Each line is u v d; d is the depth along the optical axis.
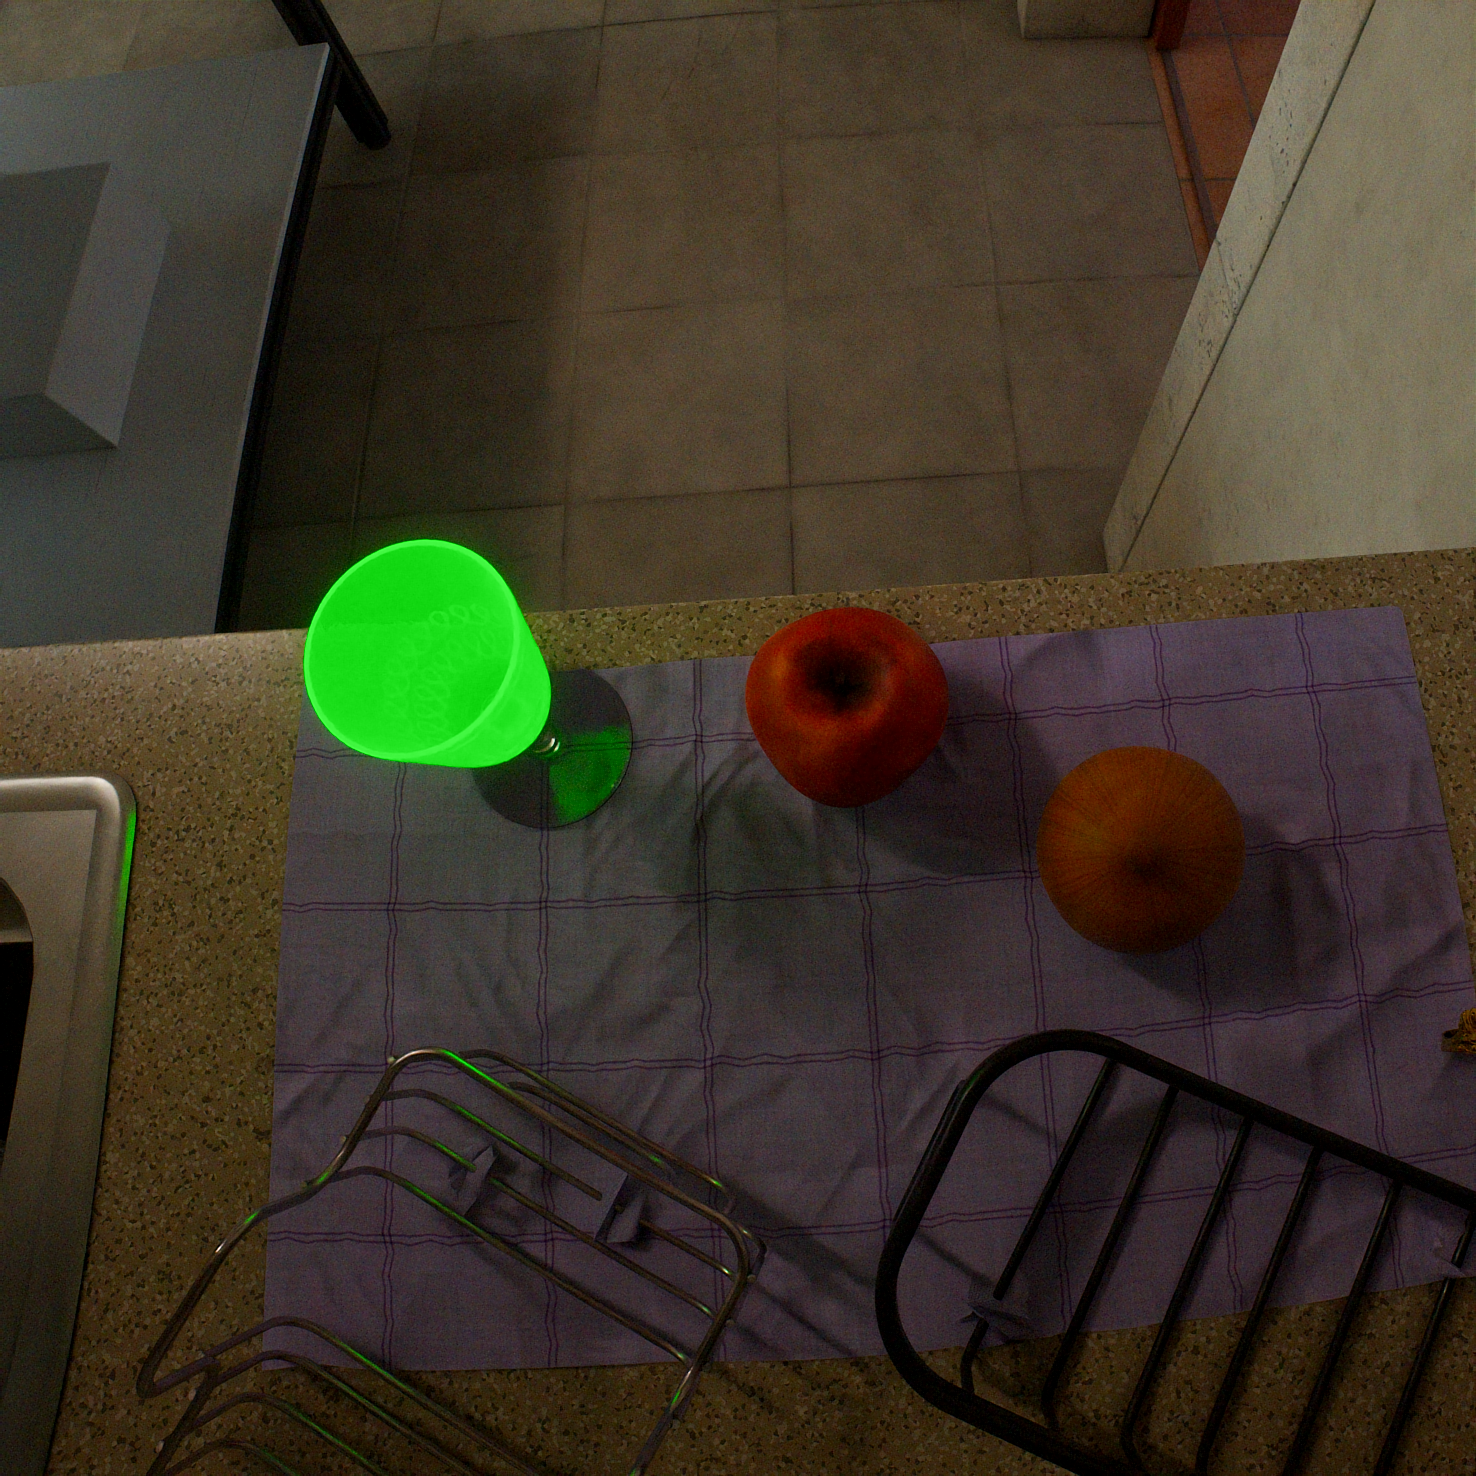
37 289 1.157
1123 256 1.601
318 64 1.449
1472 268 0.487
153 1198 0.369
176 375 1.264
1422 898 0.413
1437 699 0.442
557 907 0.411
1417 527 0.568
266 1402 0.340
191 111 1.422
